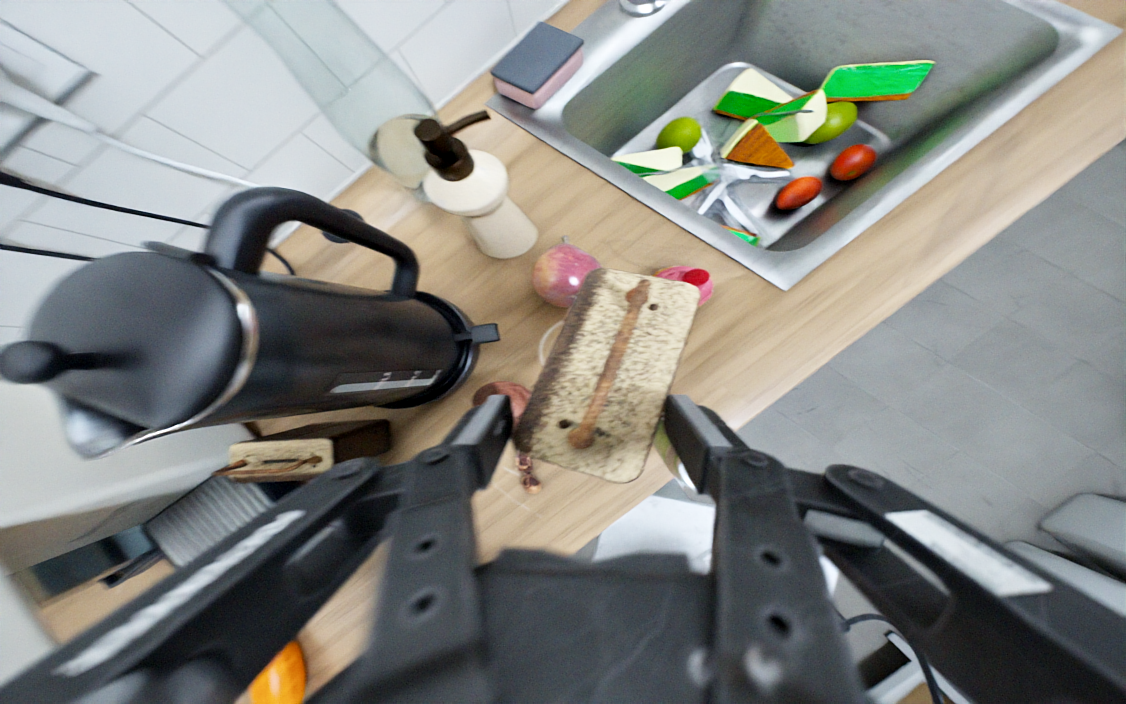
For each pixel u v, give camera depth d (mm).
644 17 353
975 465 1063
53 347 119
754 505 55
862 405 1113
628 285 125
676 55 409
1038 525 1031
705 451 76
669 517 451
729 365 318
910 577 56
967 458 1067
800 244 343
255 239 160
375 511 67
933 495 1069
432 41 315
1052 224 1093
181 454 285
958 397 1083
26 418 236
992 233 301
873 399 1111
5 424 226
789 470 70
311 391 179
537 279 282
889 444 1095
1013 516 1040
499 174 225
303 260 378
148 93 227
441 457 71
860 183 415
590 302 124
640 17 353
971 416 1075
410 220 367
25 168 219
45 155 220
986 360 1083
